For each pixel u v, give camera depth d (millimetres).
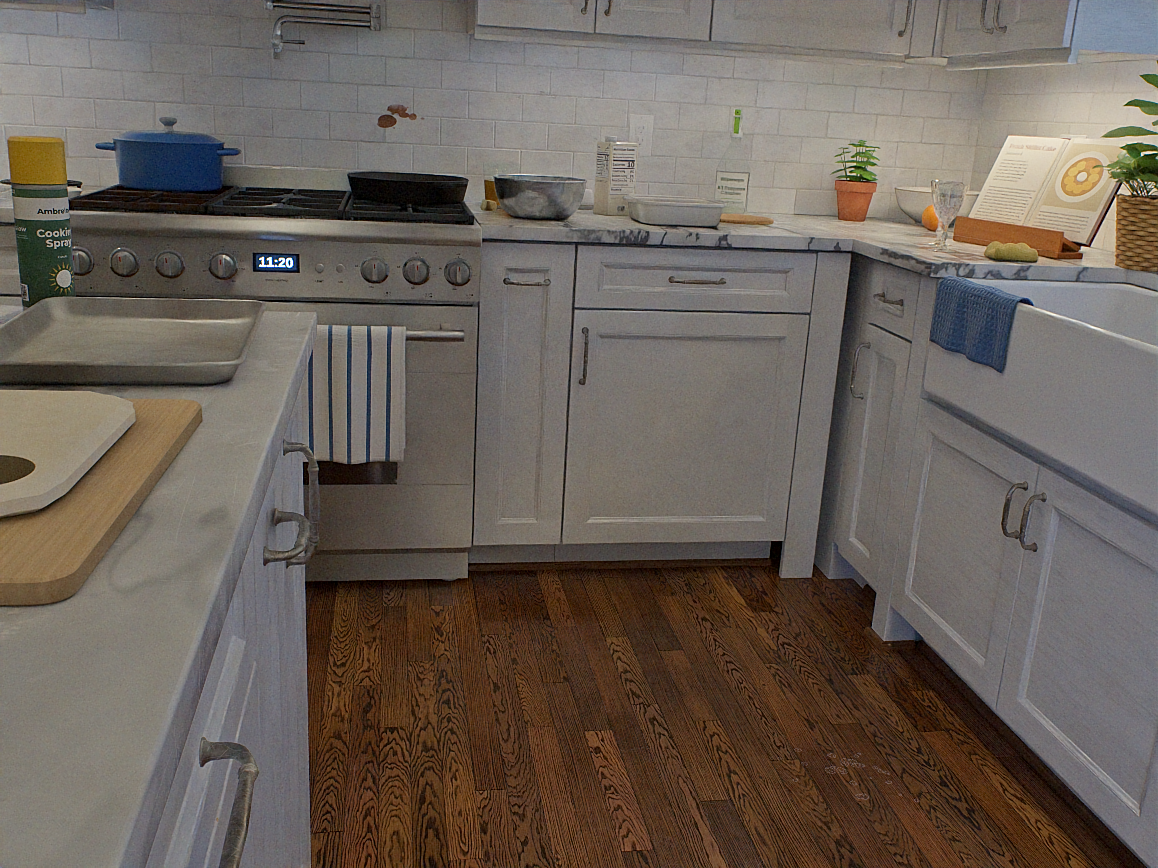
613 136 2849
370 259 2422
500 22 2681
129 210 2473
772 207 3257
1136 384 1669
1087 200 2471
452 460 2589
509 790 1947
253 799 892
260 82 2923
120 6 2815
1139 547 1683
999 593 2069
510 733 2124
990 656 2099
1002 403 2034
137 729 461
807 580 2914
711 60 3103
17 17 2783
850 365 2795
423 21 2946
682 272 2635
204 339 1185
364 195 2712
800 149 3221
